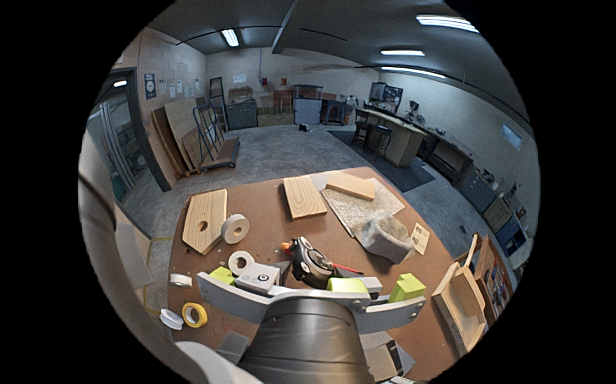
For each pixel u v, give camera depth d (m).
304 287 0.228
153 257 0.646
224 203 0.359
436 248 0.285
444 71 1.204
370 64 3.276
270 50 2.577
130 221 0.503
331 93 4.264
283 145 2.784
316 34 1.697
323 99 4.069
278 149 2.613
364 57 2.726
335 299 0.051
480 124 1.241
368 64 3.345
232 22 0.791
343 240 0.324
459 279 0.150
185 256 0.220
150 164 1.020
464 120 1.716
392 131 2.417
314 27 1.368
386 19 0.613
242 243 0.289
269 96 3.692
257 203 0.396
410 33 0.691
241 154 2.379
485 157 1.354
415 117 3.131
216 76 2.529
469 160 1.672
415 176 2.339
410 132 2.004
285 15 0.909
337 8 0.659
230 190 0.427
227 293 0.055
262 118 3.715
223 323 0.133
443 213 1.536
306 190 0.434
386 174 2.232
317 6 0.559
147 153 0.913
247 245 0.288
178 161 1.500
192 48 1.089
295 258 0.137
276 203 0.404
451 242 1.094
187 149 1.506
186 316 0.101
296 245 0.158
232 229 0.257
